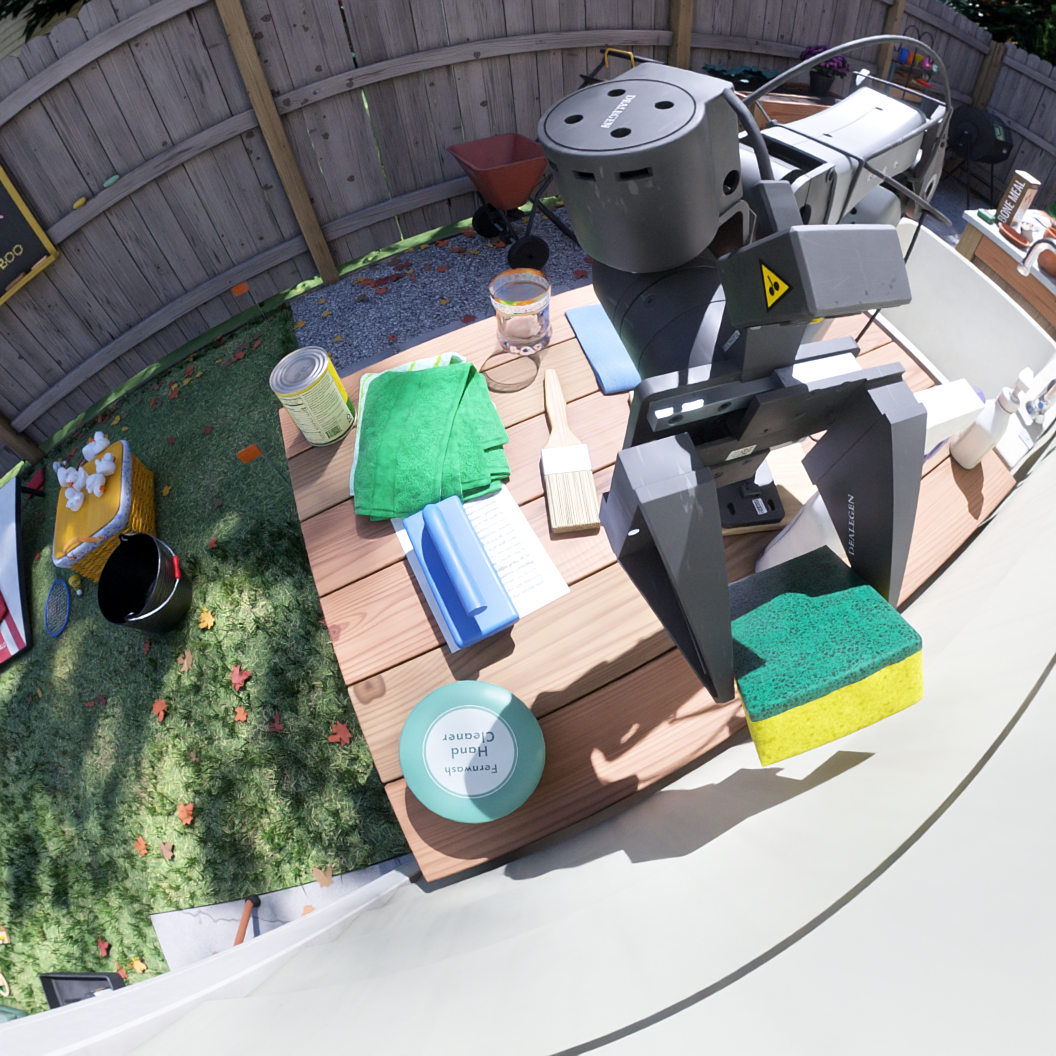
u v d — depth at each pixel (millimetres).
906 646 128
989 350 793
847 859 98
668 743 390
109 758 1168
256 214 1787
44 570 1565
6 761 1125
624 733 398
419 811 376
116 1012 95
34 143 883
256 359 2003
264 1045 91
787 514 471
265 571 1473
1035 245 422
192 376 2026
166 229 1587
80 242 1357
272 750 1189
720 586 153
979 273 728
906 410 145
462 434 513
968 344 847
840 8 1547
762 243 102
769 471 486
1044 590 144
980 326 791
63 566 1305
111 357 1864
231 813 1081
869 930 55
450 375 525
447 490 500
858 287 94
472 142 1785
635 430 173
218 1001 130
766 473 485
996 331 752
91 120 983
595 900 187
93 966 767
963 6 3550
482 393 542
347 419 570
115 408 2009
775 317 111
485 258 2194
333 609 474
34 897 826
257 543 1527
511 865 343
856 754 161
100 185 1228
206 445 1778
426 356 635
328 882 1006
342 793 1109
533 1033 83
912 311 972
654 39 1668
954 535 448
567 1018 86
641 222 145
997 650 141
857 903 66
